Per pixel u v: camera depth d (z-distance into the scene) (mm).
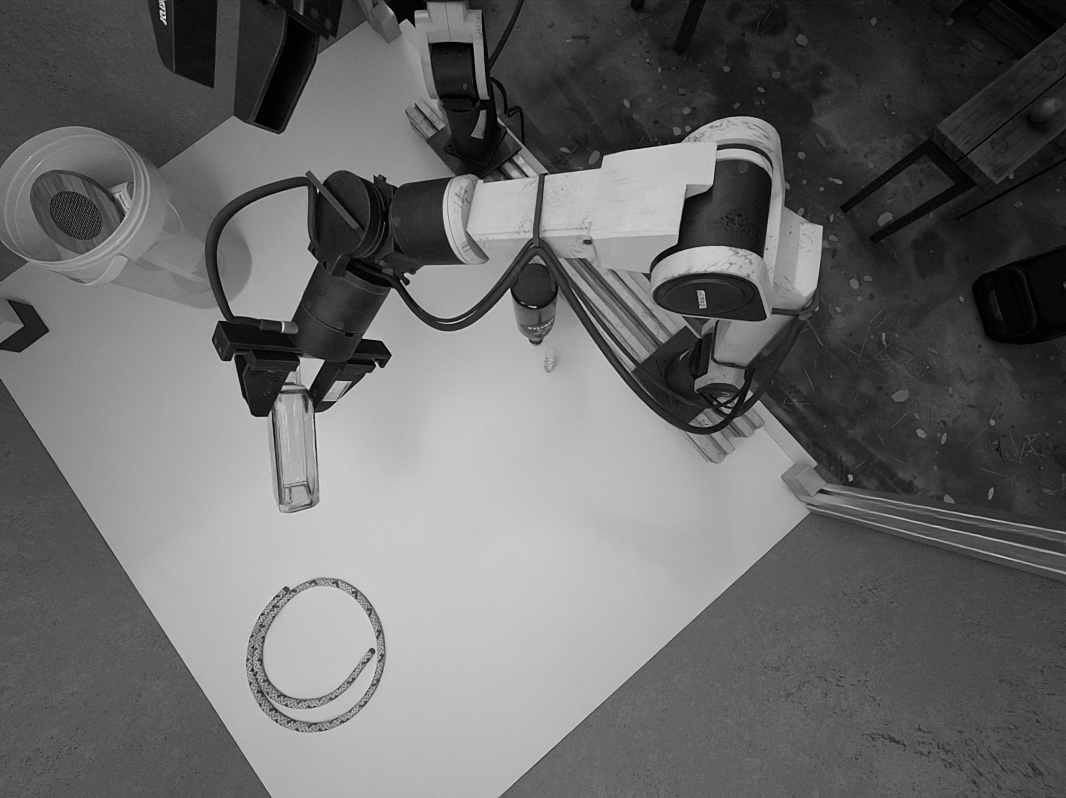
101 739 453
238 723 563
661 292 206
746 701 406
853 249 1572
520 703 560
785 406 1495
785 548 559
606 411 611
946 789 257
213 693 568
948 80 1661
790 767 329
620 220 188
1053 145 1560
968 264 1555
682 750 411
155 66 577
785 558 542
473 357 626
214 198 670
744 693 415
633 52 1705
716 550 582
